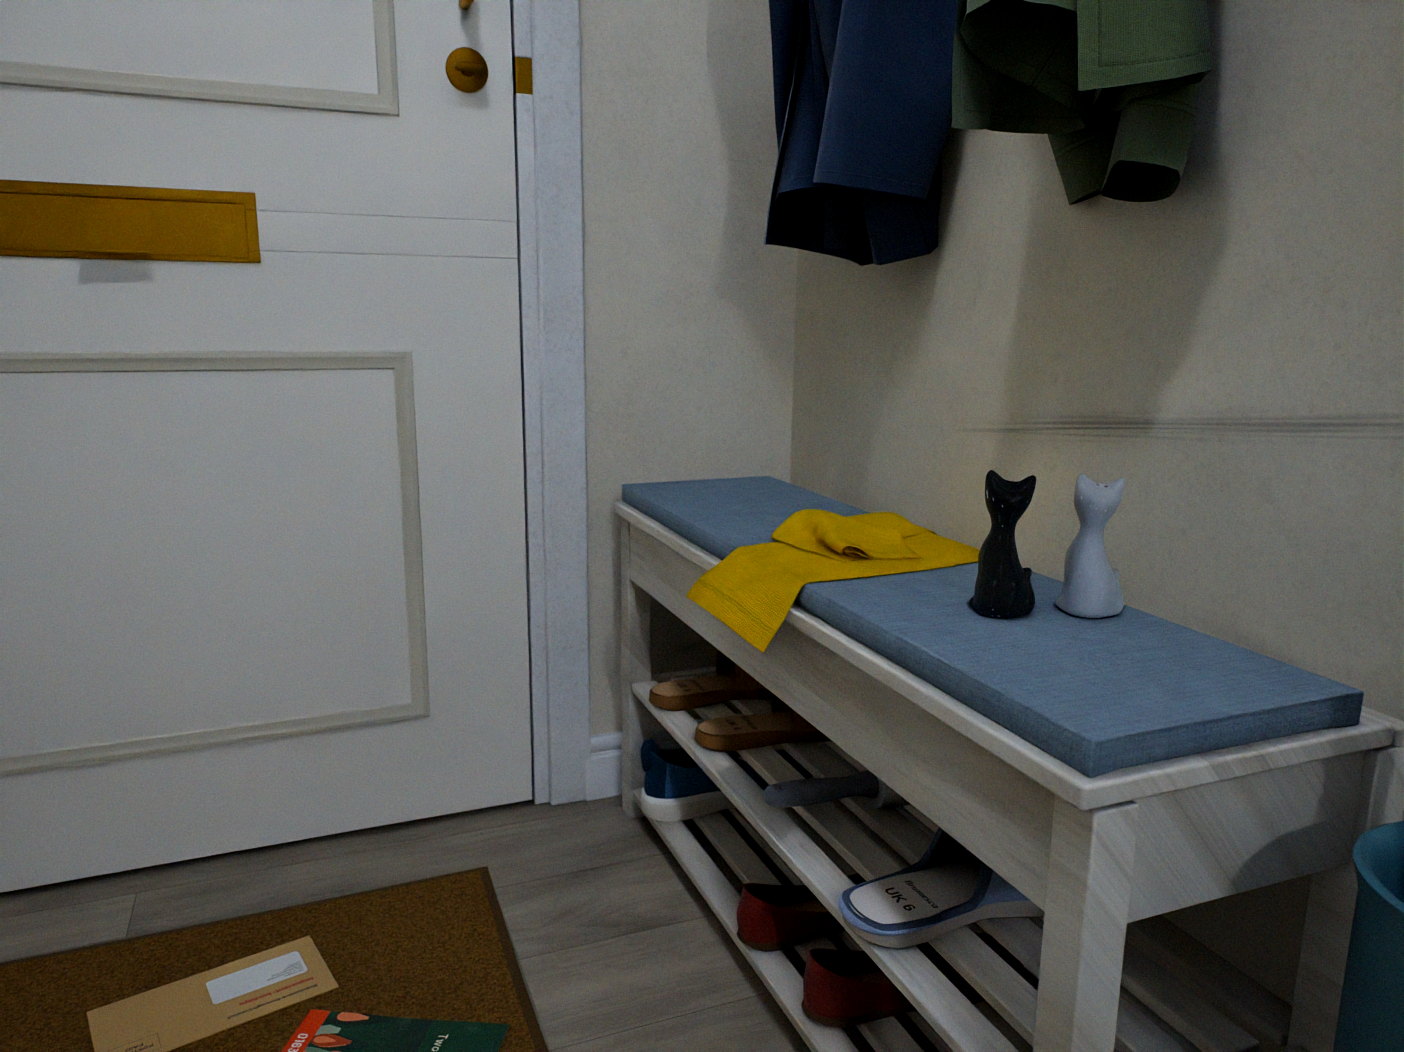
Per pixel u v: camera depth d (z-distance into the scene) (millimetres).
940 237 1157
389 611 1364
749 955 1090
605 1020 1053
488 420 1362
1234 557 825
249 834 1354
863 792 1060
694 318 1440
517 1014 1057
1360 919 575
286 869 1325
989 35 865
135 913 1229
